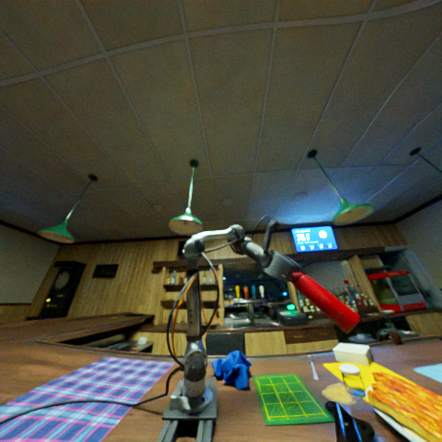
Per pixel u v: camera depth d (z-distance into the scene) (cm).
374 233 298.5
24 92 89.7
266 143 141.5
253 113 116.2
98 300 282.5
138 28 70.1
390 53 77.9
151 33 72.3
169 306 264.5
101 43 73.6
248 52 81.8
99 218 261.7
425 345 51.5
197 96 103.7
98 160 150.1
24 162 141.8
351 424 23.9
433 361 41.0
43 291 301.9
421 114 108.3
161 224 291.9
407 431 21.2
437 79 88.3
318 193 214.4
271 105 110.5
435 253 229.1
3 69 79.4
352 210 106.5
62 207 224.1
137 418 28.9
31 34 68.8
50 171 156.8
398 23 68.5
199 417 26.4
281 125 125.2
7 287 252.7
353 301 218.9
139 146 139.4
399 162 157.5
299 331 180.4
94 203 219.5
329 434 23.1
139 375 48.3
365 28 69.8
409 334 68.1
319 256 261.5
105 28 68.8
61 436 23.9
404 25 69.2
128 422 27.6
